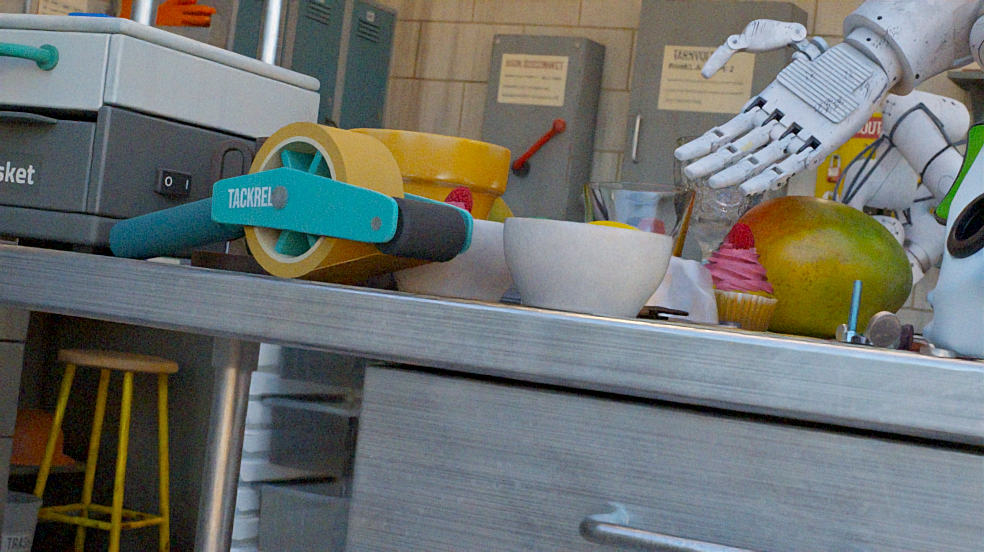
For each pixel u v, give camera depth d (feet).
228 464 5.900
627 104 18.837
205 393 15.700
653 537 2.811
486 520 3.099
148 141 4.177
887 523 2.775
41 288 3.482
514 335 2.997
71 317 16.462
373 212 3.300
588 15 19.121
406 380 3.193
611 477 2.996
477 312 3.032
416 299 3.092
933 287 17.207
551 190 18.555
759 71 17.601
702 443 2.925
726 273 4.227
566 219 18.537
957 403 2.648
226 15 16.328
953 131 9.936
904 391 2.686
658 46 18.121
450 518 3.132
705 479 2.919
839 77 4.510
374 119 18.703
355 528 3.221
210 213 3.726
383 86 18.799
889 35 4.470
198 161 4.357
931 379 2.668
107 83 4.067
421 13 20.090
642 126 18.142
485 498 3.103
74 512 15.712
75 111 4.155
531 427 3.071
